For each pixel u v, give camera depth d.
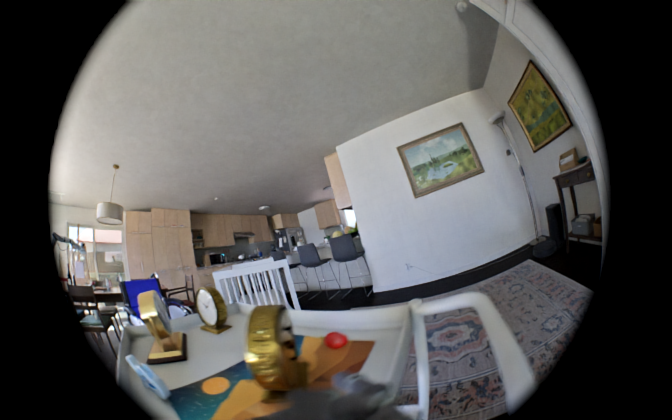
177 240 3.109
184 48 0.651
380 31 1.001
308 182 4.299
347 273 3.009
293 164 3.154
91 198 1.120
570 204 0.549
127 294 0.593
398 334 0.218
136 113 0.842
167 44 0.527
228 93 1.281
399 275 2.251
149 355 0.105
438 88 1.795
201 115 1.373
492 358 0.379
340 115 2.125
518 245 1.383
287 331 0.183
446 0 0.565
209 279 3.503
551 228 0.810
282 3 0.648
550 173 0.863
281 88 1.460
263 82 1.319
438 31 0.931
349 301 2.300
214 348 0.225
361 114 2.191
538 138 0.924
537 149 0.995
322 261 2.780
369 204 2.576
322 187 4.997
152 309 0.170
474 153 1.801
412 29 0.957
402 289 2.133
